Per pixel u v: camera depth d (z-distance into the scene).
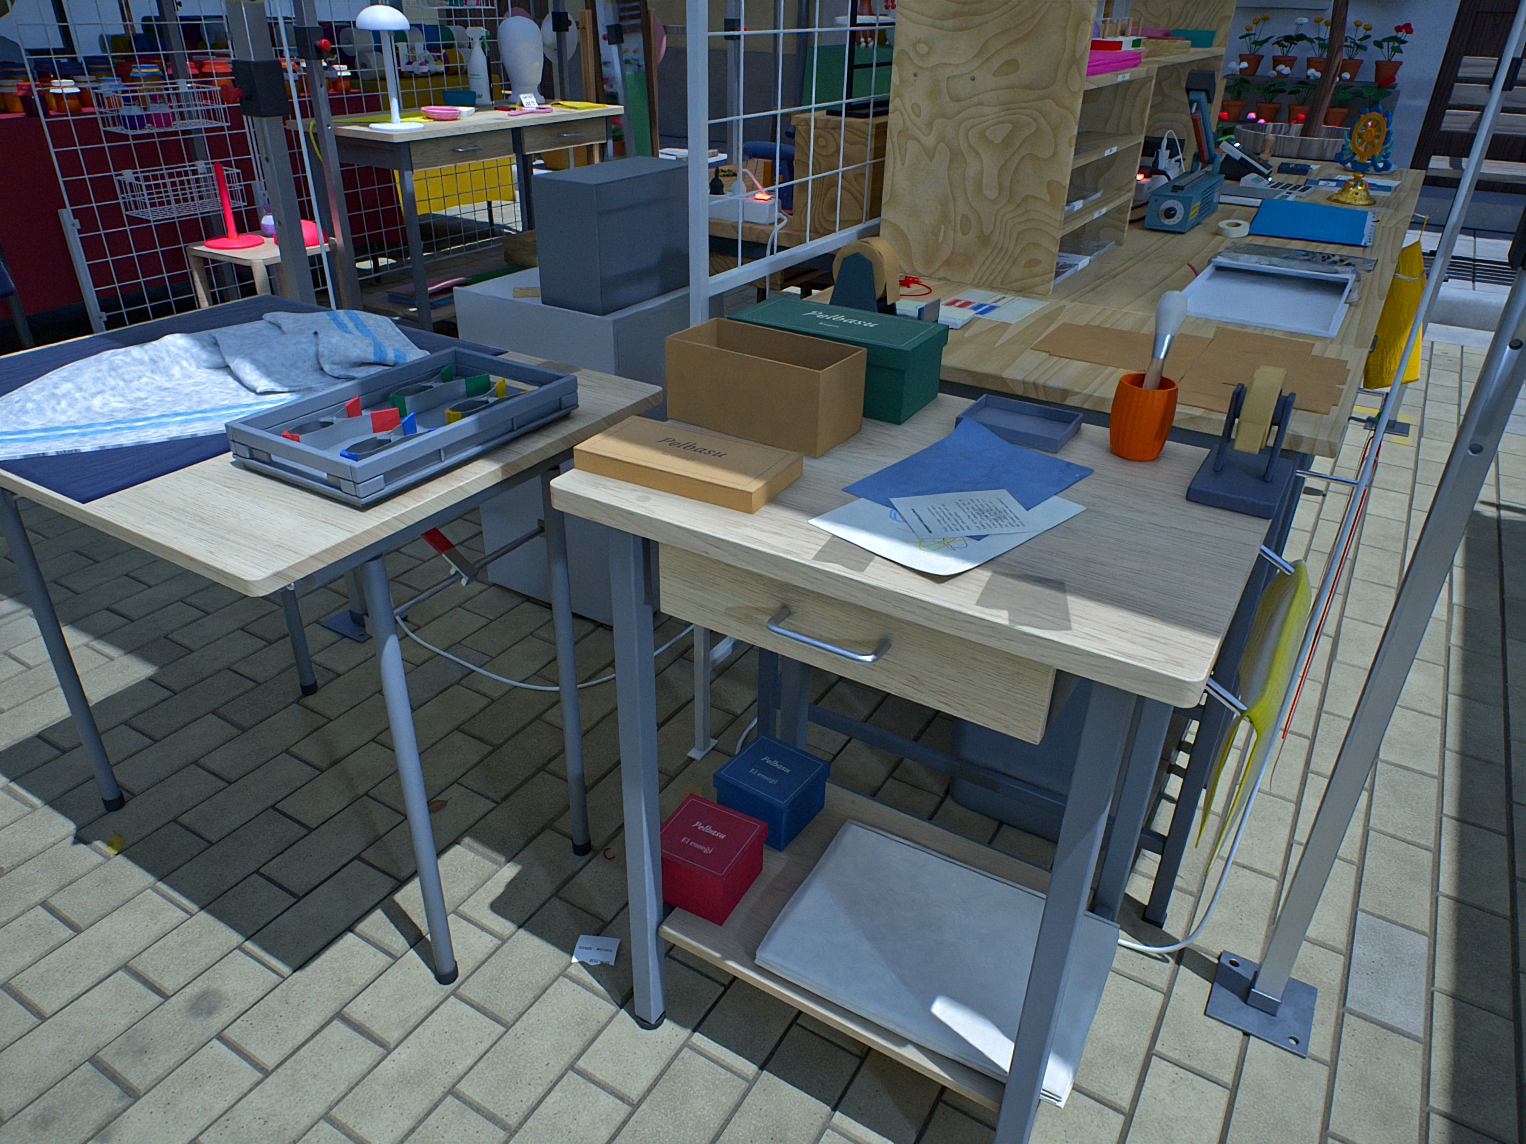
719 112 7.757
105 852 1.563
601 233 1.754
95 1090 1.227
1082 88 1.450
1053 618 0.769
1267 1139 1.207
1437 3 5.414
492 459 1.125
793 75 7.343
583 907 1.490
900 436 1.076
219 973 1.375
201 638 2.065
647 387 1.337
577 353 1.851
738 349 1.130
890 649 0.864
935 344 1.120
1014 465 1.011
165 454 1.115
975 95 1.522
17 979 1.360
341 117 3.390
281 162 1.692
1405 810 1.704
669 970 1.395
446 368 1.265
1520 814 1.701
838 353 1.063
